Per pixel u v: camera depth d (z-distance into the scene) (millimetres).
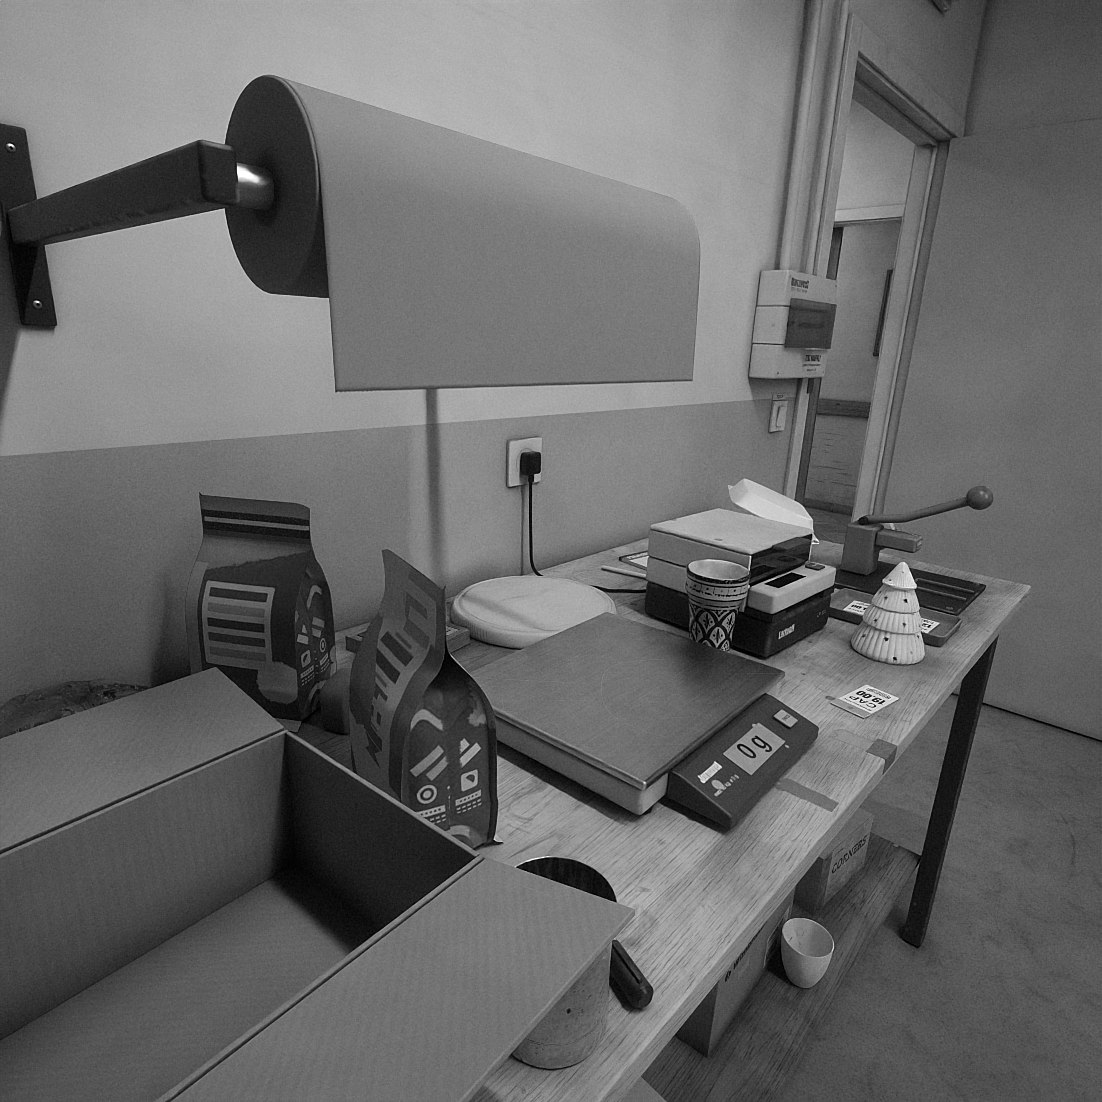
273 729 556
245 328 866
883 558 1548
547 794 701
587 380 608
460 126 1026
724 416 1785
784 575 1066
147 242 769
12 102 662
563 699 782
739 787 681
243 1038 316
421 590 566
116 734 523
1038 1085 1345
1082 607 2518
